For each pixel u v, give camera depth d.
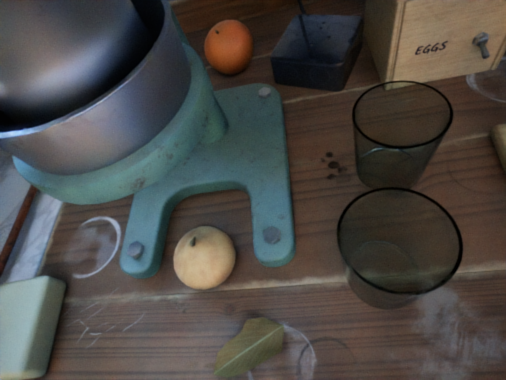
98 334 0.320
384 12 0.352
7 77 0.134
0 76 0.135
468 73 0.380
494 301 0.255
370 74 0.421
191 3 0.541
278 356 0.271
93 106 0.133
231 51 0.435
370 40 0.434
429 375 0.240
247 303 0.301
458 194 0.308
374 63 0.430
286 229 0.308
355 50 0.420
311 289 0.294
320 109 0.409
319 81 0.416
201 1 0.538
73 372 0.306
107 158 0.159
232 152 0.377
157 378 0.285
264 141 0.374
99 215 0.403
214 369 0.276
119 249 0.369
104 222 0.395
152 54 0.143
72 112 0.134
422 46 0.348
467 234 0.287
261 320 0.284
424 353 0.248
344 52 0.389
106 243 0.378
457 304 0.260
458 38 0.341
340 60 0.384
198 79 0.185
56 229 0.408
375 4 0.384
